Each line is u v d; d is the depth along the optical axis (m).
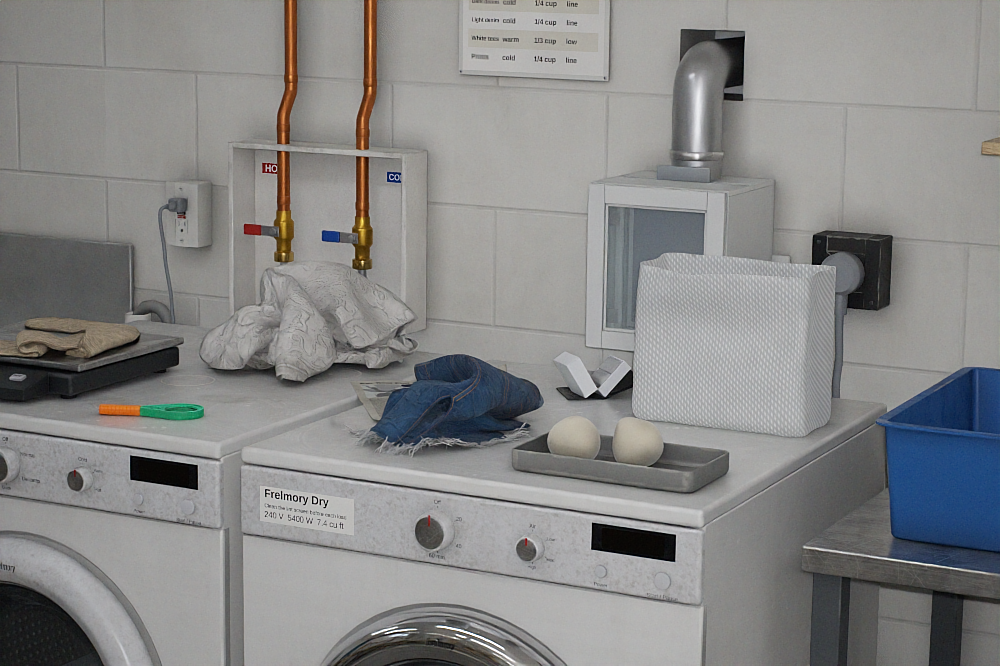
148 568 3.193
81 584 3.207
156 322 4.024
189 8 4.009
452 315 3.857
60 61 4.160
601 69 3.647
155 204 4.110
